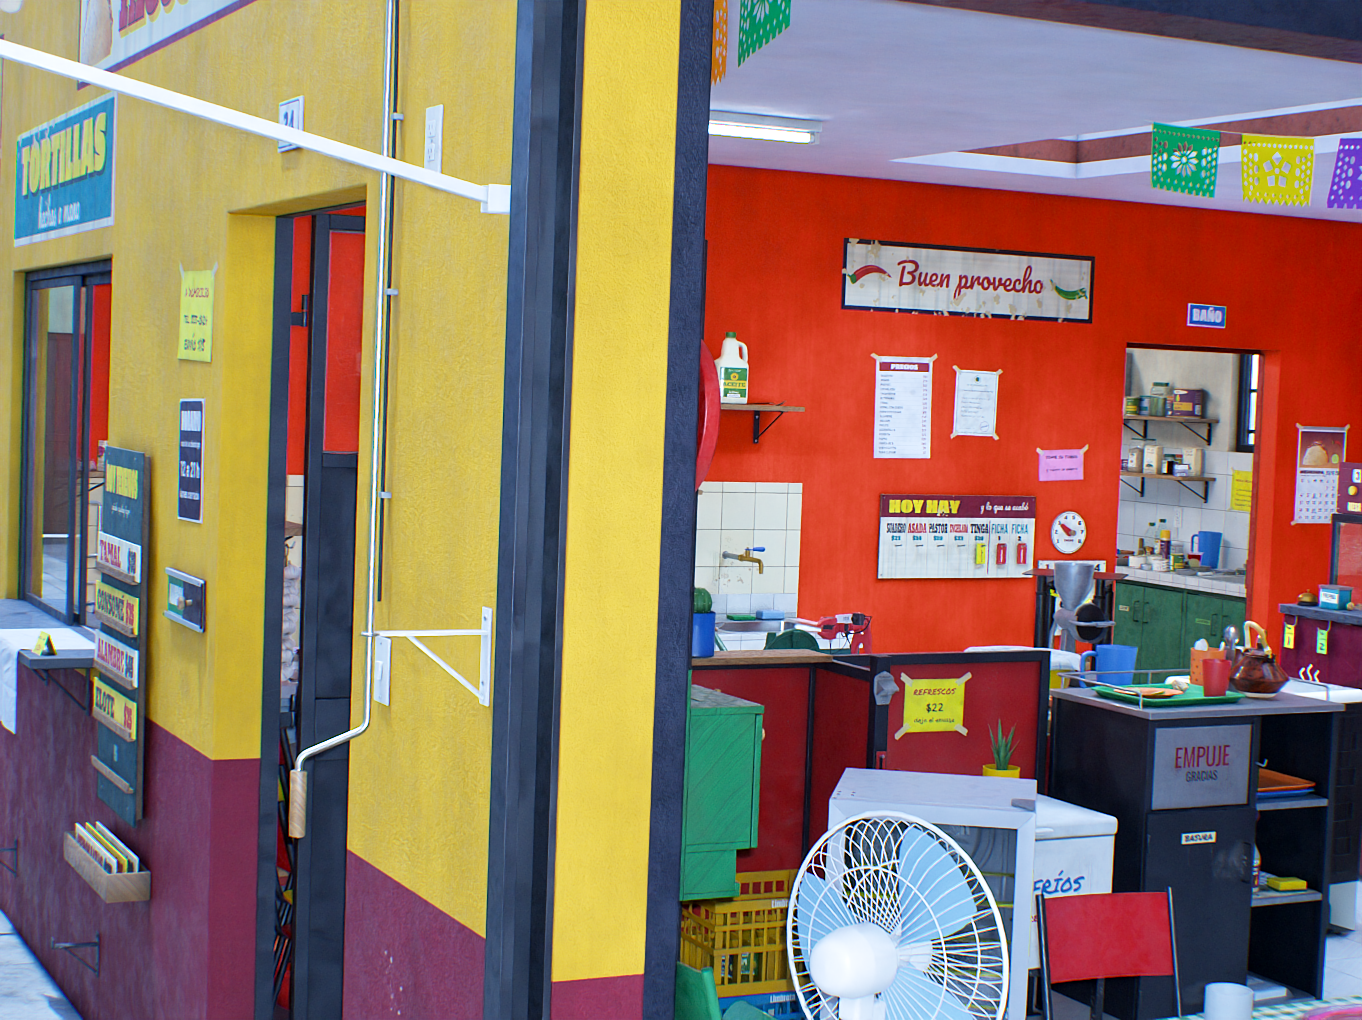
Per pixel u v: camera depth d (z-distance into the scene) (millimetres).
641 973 3270
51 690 6562
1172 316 10116
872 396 9441
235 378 4875
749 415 9187
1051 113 7001
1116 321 9979
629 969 3260
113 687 5652
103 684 5721
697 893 3451
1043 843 5969
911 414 9530
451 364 3594
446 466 3610
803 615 9362
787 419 9267
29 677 6882
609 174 3163
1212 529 12641
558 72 3179
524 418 3135
